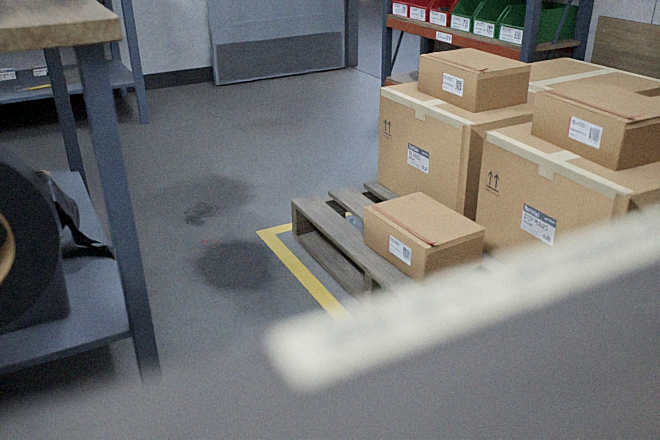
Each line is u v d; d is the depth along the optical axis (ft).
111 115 3.665
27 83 10.555
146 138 10.104
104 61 3.527
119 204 3.906
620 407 0.548
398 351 0.621
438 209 5.692
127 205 3.932
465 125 5.569
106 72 3.556
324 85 12.840
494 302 0.692
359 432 0.527
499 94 5.866
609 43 7.758
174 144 9.824
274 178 8.528
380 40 16.916
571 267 0.754
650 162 4.633
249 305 5.834
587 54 8.147
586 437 0.518
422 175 6.351
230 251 6.751
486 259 5.610
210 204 7.824
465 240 5.264
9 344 4.220
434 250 5.115
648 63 7.346
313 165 8.925
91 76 3.528
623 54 7.616
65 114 6.704
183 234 7.122
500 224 5.436
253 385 0.581
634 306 0.682
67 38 3.334
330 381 0.584
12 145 9.924
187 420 0.543
